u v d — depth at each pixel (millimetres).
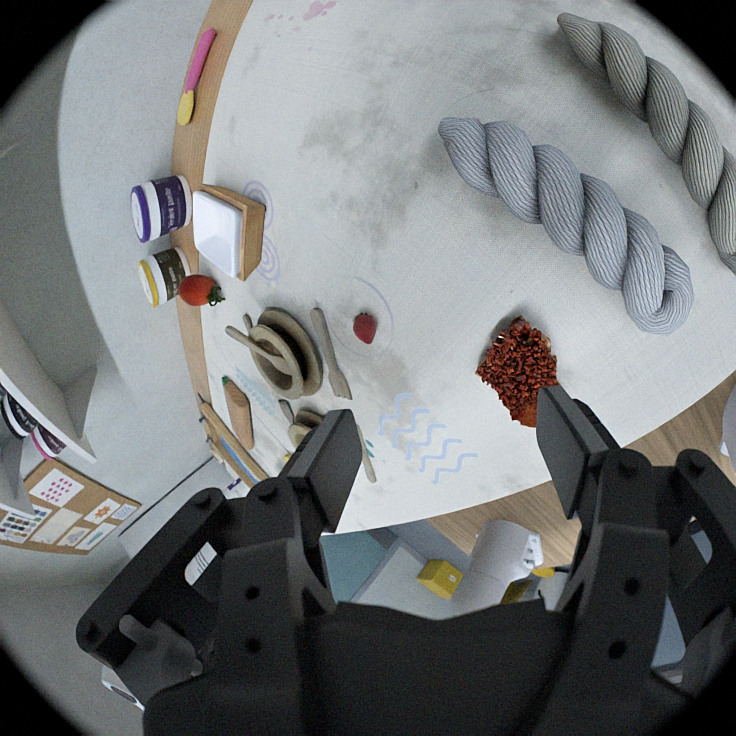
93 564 1043
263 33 132
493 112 118
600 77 53
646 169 78
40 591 438
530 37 63
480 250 181
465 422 272
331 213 237
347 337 312
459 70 107
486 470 286
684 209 72
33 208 156
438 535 2220
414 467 363
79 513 711
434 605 2413
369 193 205
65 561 705
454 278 205
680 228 80
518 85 95
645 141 67
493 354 200
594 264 108
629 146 77
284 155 226
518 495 520
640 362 140
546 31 52
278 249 305
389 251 226
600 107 73
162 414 967
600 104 72
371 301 266
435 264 208
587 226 100
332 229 247
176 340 776
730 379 158
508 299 187
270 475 891
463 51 95
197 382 916
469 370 239
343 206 226
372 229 223
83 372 491
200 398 999
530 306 179
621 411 164
